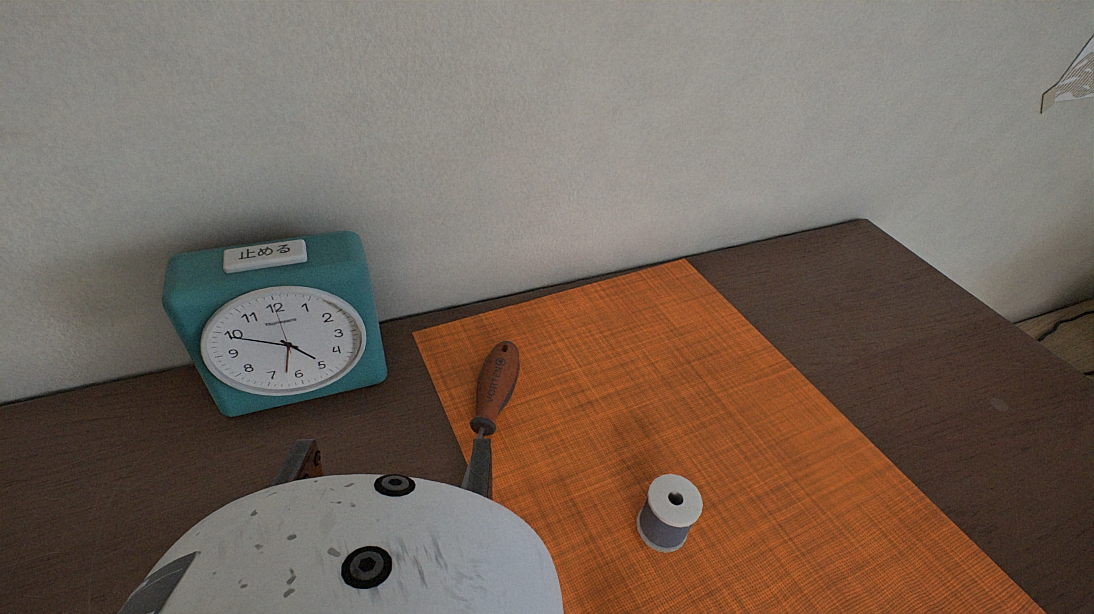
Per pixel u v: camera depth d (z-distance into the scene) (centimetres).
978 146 62.4
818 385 43.8
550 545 32.9
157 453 35.4
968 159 63.4
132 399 38.1
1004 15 49.9
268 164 33.8
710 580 32.1
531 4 33.5
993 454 40.3
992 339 49.2
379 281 42.8
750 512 35.4
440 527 9.1
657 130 43.5
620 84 39.5
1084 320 109.1
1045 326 107.0
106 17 26.5
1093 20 55.3
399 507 9.2
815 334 48.0
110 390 38.5
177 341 39.6
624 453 37.8
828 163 54.3
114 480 34.0
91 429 36.3
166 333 38.8
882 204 62.8
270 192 35.0
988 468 39.4
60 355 36.9
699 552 33.3
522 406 39.9
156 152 31.1
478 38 33.6
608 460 37.3
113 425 36.6
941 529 35.6
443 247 43.0
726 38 40.3
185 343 32.4
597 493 35.5
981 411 43.1
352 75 32.2
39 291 33.7
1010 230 79.9
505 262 46.6
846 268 55.2
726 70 42.2
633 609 30.7
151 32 27.5
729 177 50.2
